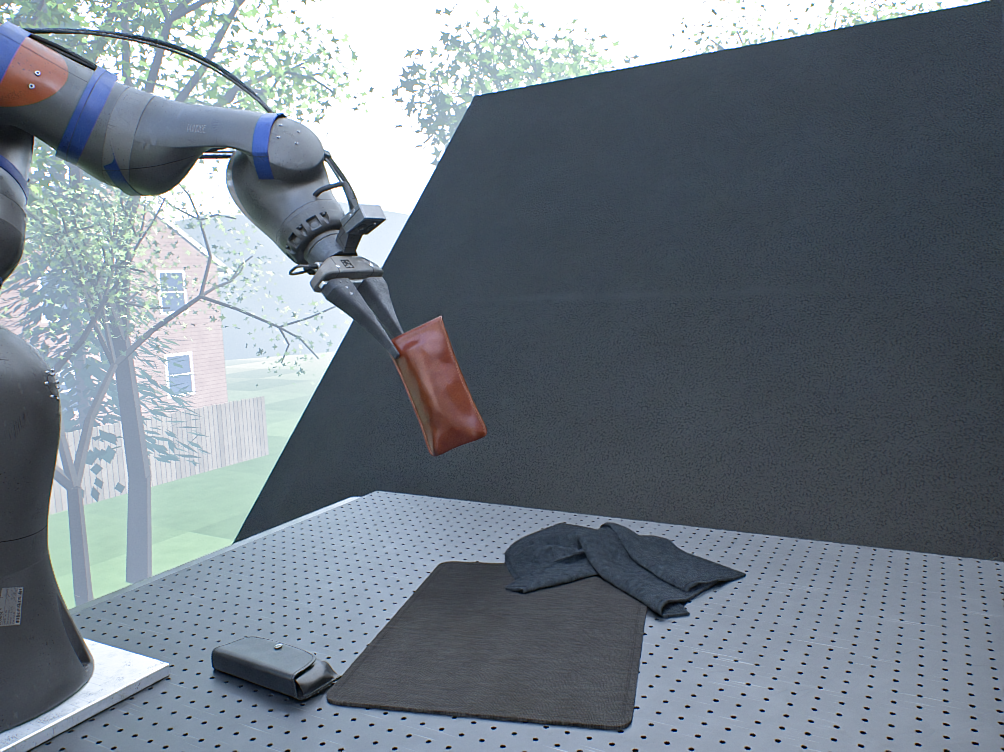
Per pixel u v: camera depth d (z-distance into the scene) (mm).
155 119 1018
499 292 3171
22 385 863
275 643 993
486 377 2903
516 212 3459
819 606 1108
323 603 1192
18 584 881
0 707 842
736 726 823
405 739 825
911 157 2729
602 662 965
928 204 2573
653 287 2843
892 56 3093
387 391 3076
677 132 3348
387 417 2985
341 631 1092
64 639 926
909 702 855
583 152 3534
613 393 2617
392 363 3167
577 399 2663
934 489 2006
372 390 3115
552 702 878
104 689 924
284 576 1312
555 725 839
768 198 2886
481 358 2976
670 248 2931
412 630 1077
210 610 1184
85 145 1004
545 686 913
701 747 789
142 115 1016
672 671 943
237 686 951
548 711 860
